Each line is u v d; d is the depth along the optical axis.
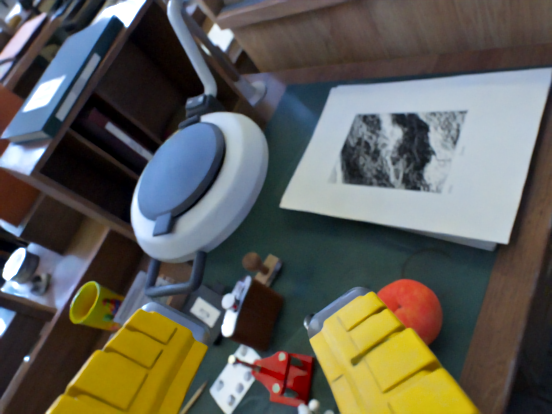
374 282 0.596
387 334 0.092
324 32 0.911
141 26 0.778
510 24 0.699
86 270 0.859
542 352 0.905
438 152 0.622
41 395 0.829
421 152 0.639
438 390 0.074
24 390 0.803
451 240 0.553
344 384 0.090
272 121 0.921
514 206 0.520
